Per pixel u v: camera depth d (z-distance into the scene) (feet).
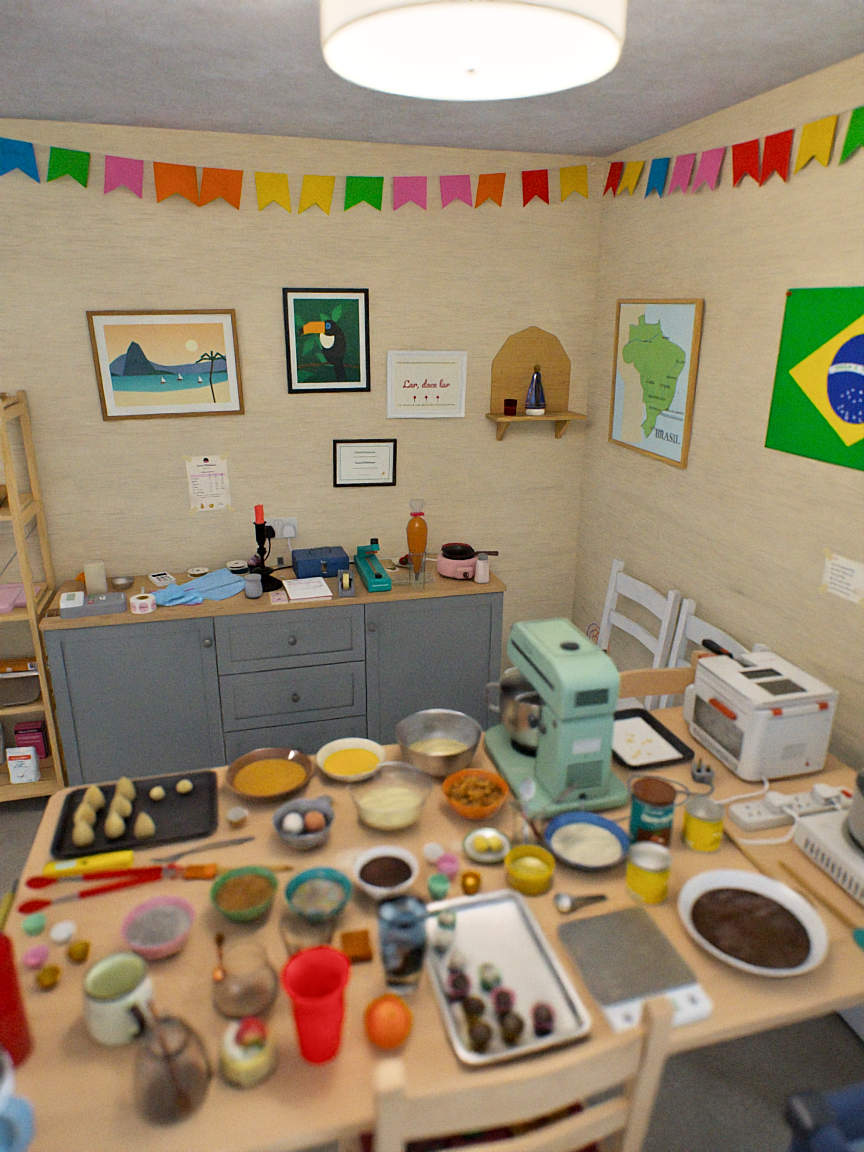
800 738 5.627
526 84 3.836
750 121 6.942
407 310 9.494
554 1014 3.729
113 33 5.438
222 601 8.757
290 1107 3.348
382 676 9.332
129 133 8.179
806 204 6.363
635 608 9.632
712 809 4.986
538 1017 3.689
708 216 7.631
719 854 4.949
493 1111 3.207
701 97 6.893
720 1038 3.763
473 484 10.436
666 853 4.573
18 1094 3.393
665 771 5.848
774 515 7.023
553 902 4.532
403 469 10.115
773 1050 6.332
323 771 5.809
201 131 8.342
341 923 4.359
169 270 8.681
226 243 8.745
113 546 9.464
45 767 9.489
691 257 7.954
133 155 8.250
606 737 5.162
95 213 8.325
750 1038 6.436
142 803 5.403
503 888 4.639
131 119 7.860
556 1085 3.255
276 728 9.163
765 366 6.991
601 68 3.578
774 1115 5.816
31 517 8.517
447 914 4.298
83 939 4.234
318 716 9.258
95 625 8.210
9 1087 3.081
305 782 5.497
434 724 6.097
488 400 10.122
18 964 4.069
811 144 6.190
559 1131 3.474
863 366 5.911
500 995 3.792
